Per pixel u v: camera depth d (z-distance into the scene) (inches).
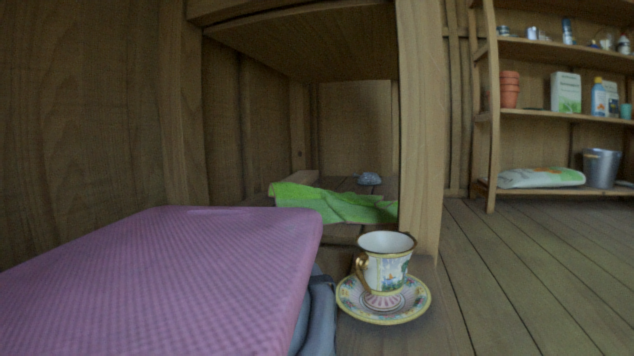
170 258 7.02
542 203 53.94
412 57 14.25
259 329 4.32
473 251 33.92
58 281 5.04
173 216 11.18
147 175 20.58
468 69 58.02
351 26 20.74
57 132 12.43
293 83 48.15
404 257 9.97
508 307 21.08
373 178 39.28
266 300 5.23
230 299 5.22
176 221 10.47
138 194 19.63
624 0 30.67
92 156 15.27
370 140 67.92
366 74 40.02
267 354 3.81
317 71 37.63
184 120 19.28
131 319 4.20
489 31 42.11
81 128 14.21
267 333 4.25
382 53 28.61
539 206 51.79
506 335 17.61
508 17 52.10
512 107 46.42
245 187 37.46
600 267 23.72
